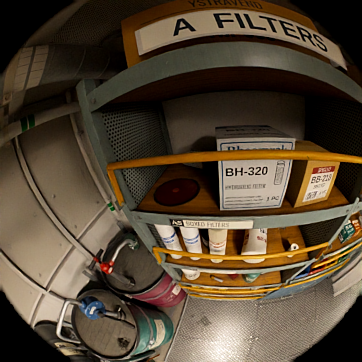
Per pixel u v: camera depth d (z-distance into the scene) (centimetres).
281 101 38.6
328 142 25.7
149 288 65.0
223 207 29.4
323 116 24.6
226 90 41.6
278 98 38.4
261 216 23.9
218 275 69.4
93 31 15.0
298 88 21.7
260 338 41.5
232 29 7.8
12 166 27.2
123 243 63.6
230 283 62.1
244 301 94.3
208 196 35.7
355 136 10.2
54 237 55.3
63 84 41.0
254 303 87.3
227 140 21.1
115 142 31.0
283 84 22.0
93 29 13.8
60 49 8.0
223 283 63.5
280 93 36.8
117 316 41.5
